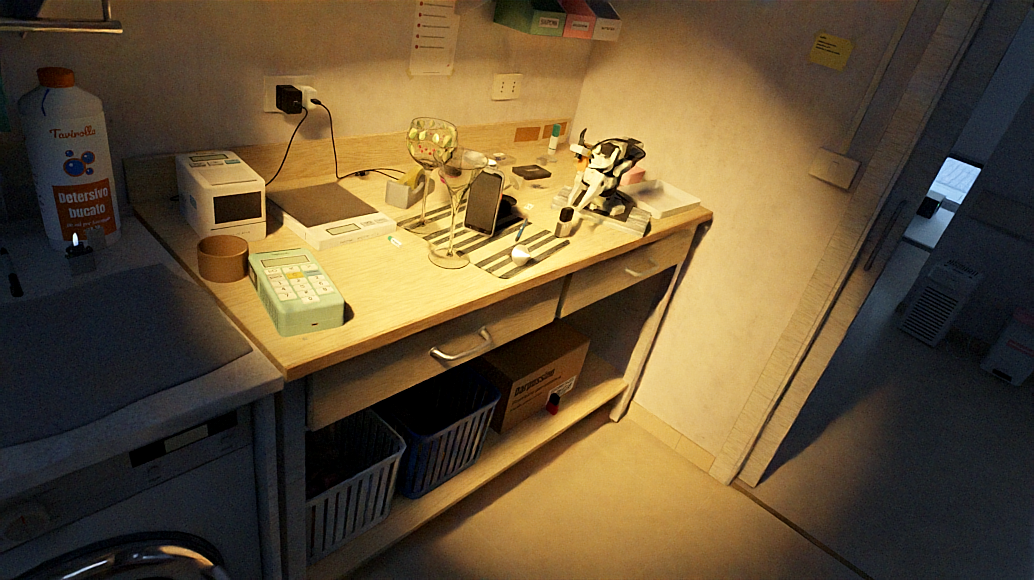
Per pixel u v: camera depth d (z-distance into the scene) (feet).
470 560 5.477
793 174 5.561
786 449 7.804
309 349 2.970
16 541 2.290
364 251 3.898
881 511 7.164
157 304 2.982
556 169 6.105
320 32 4.215
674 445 7.328
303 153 4.539
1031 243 10.586
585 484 6.571
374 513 4.719
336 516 4.758
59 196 3.020
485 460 5.690
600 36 5.826
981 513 7.508
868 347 10.763
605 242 4.828
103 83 3.381
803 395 6.302
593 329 7.713
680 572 5.841
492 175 4.187
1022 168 10.375
